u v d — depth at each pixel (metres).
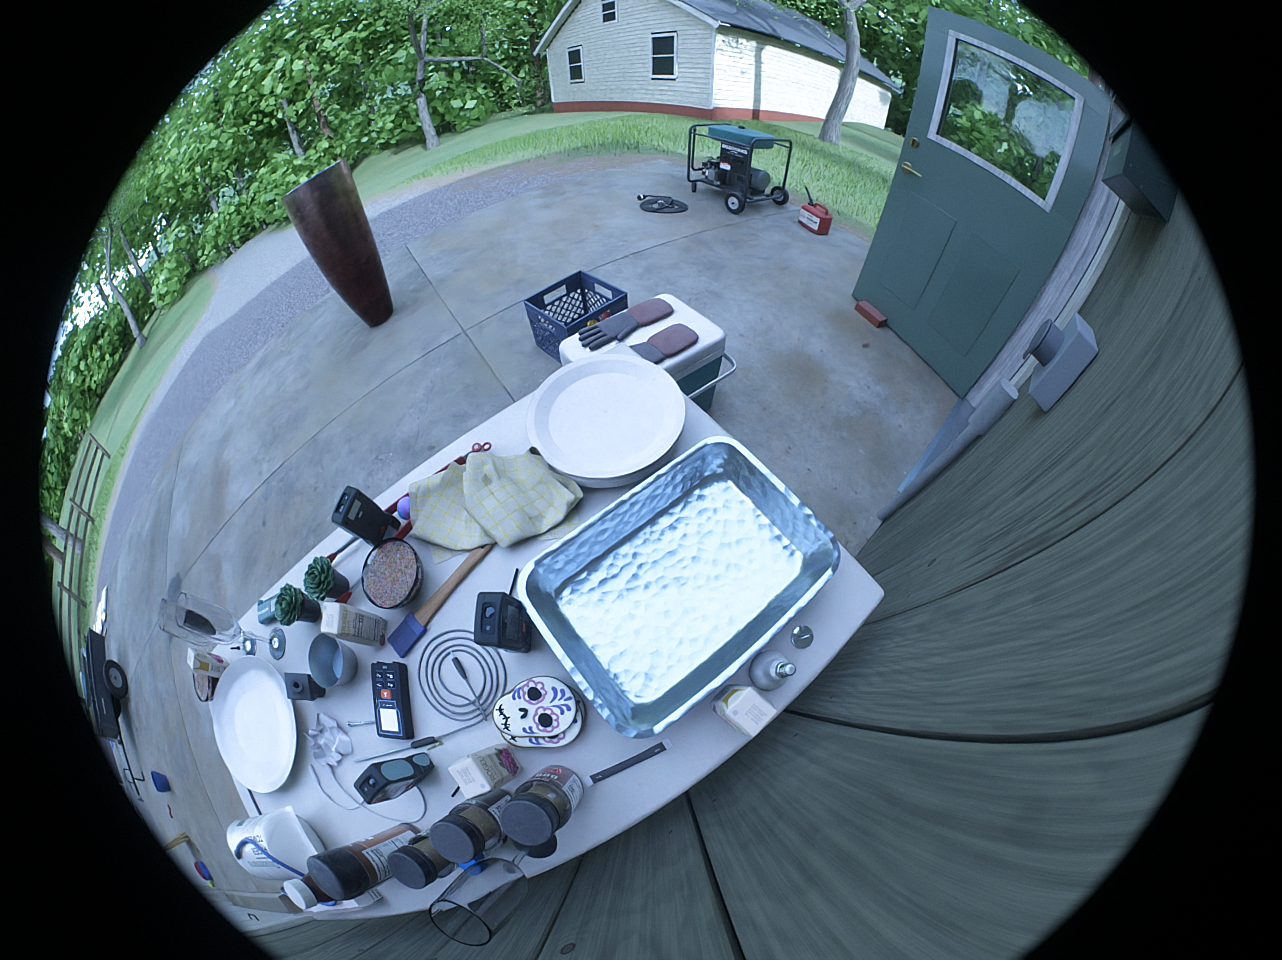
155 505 1.309
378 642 0.392
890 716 0.254
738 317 1.828
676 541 0.466
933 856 0.080
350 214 1.259
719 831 0.270
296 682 0.313
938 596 0.379
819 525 0.416
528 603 0.378
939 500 0.738
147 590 0.921
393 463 1.427
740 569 0.447
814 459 1.406
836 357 1.695
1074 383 0.299
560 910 0.228
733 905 0.141
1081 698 0.075
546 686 0.364
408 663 0.398
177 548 1.147
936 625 0.322
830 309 1.901
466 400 1.581
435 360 1.732
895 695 0.279
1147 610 0.054
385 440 1.490
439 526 0.479
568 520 0.497
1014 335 1.133
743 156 2.127
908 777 0.161
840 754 0.264
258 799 0.219
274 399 1.722
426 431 1.504
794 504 0.430
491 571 0.463
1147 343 0.106
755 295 1.936
